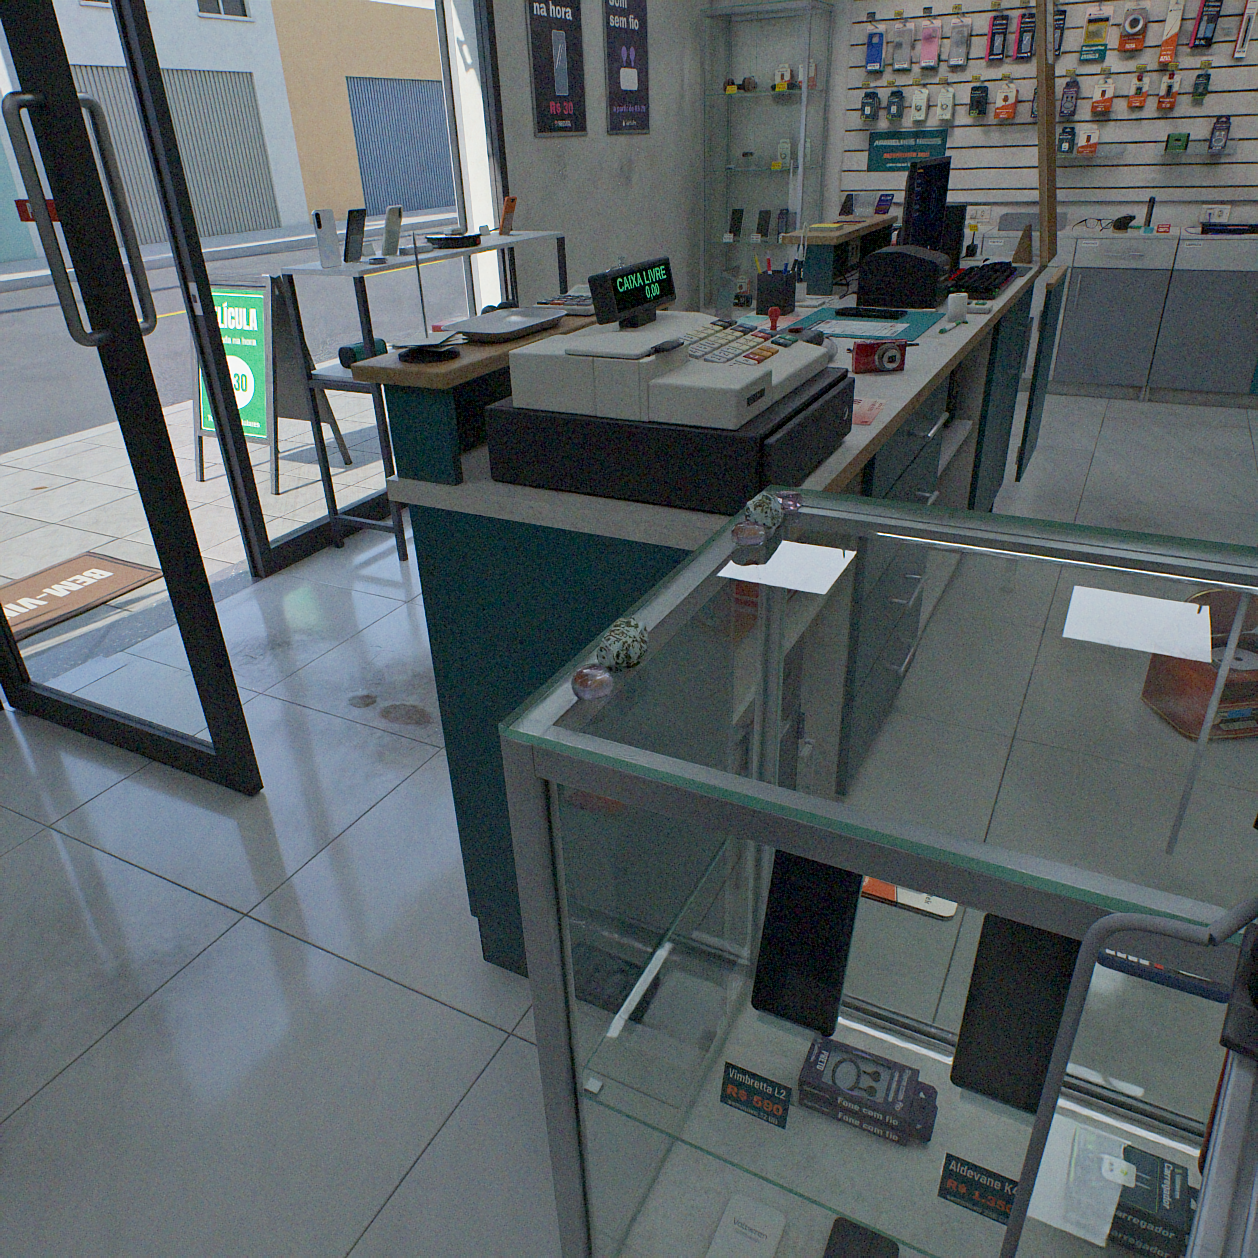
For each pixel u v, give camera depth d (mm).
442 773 2152
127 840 1982
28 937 1745
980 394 2652
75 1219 1278
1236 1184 303
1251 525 3271
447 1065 1471
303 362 3072
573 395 1126
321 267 2917
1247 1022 349
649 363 1070
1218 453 3974
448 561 1276
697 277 5721
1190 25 4317
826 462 1258
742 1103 742
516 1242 1230
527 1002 1572
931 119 4954
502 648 1299
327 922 1751
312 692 2494
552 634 1244
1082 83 4593
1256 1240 287
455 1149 1347
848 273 2879
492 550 1230
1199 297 4412
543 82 3989
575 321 1428
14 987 1640
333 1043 1514
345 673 2578
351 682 2533
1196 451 4007
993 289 2354
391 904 1786
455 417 1197
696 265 5677
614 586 1161
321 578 3154
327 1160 1339
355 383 3032
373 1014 1562
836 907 779
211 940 1722
